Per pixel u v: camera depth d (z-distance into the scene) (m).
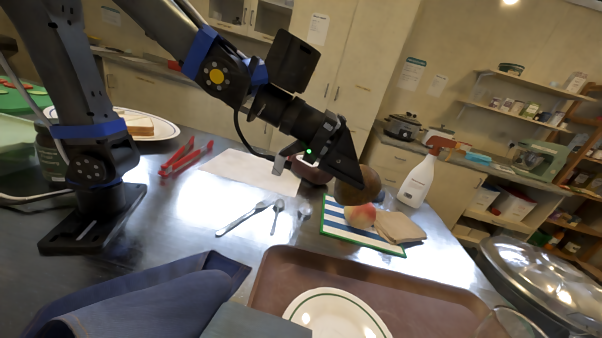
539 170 2.047
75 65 0.283
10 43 1.743
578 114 2.184
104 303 0.223
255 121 2.072
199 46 0.263
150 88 2.077
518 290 0.891
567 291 0.845
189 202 0.480
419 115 2.345
